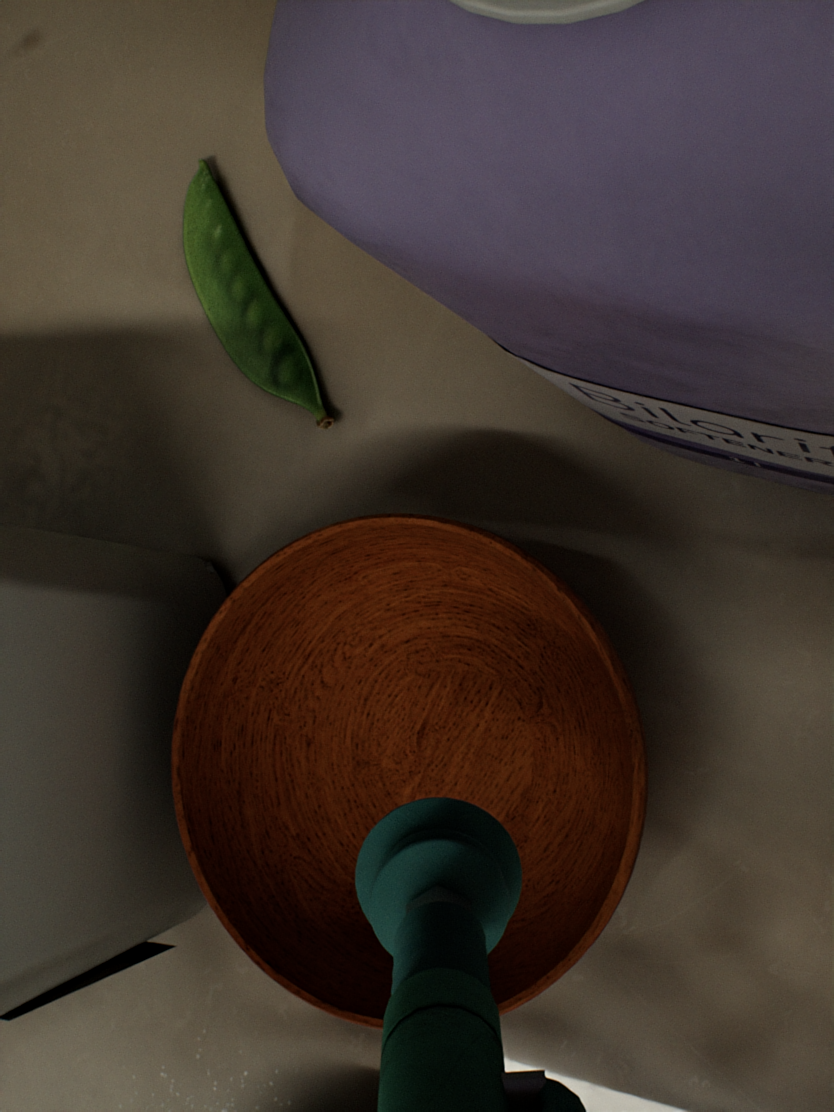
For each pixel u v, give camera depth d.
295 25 0.133
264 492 0.366
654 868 0.322
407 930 0.210
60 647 0.286
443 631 0.331
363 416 0.356
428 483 0.348
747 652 0.315
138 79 0.388
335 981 0.303
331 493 0.359
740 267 0.121
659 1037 0.319
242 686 0.326
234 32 0.376
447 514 0.346
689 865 0.318
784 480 0.295
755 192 0.113
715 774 0.317
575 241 0.127
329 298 0.361
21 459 0.398
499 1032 0.183
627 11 0.100
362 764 0.341
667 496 0.324
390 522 0.294
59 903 0.289
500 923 0.232
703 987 0.316
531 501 0.337
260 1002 0.360
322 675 0.337
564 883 0.305
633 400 0.216
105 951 0.311
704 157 0.112
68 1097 0.382
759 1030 0.311
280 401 0.366
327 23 0.126
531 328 0.168
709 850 0.317
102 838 0.305
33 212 0.400
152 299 0.383
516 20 0.099
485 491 0.342
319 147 0.136
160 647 0.328
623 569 0.327
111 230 0.389
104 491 0.386
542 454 0.337
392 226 0.138
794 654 0.311
